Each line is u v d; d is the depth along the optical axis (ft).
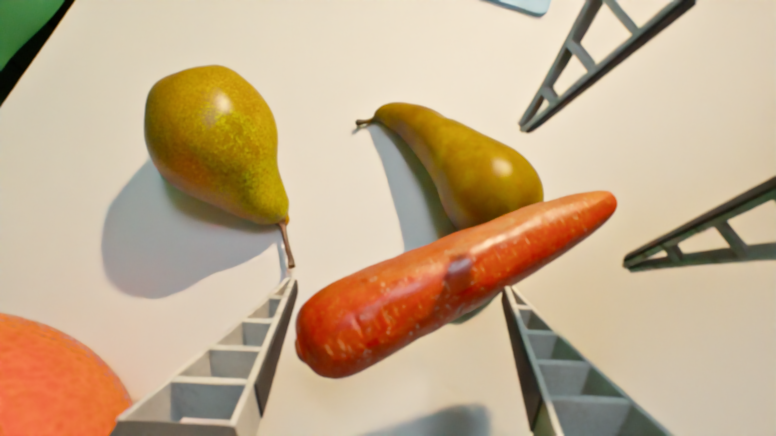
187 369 0.475
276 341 0.528
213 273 0.943
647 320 0.963
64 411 0.554
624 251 1.005
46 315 0.902
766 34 1.202
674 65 1.157
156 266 0.941
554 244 0.629
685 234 0.436
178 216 0.974
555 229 0.629
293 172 1.018
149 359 0.888
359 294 0.577
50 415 0.535
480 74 1.119
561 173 1.052
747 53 1.181
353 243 0.978
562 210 0.642
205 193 0.841
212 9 1.132
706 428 0.906
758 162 1.088
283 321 0.558
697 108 1.124
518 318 0.552
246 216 0.897
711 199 1.053
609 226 1.020
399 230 0.992
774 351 0.958
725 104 1.131
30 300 0.908
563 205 0.649
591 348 0.940
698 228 0.428
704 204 1.049
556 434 0.405
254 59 1.097
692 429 0.904
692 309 0.975
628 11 1.200
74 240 0.948
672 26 1.193
